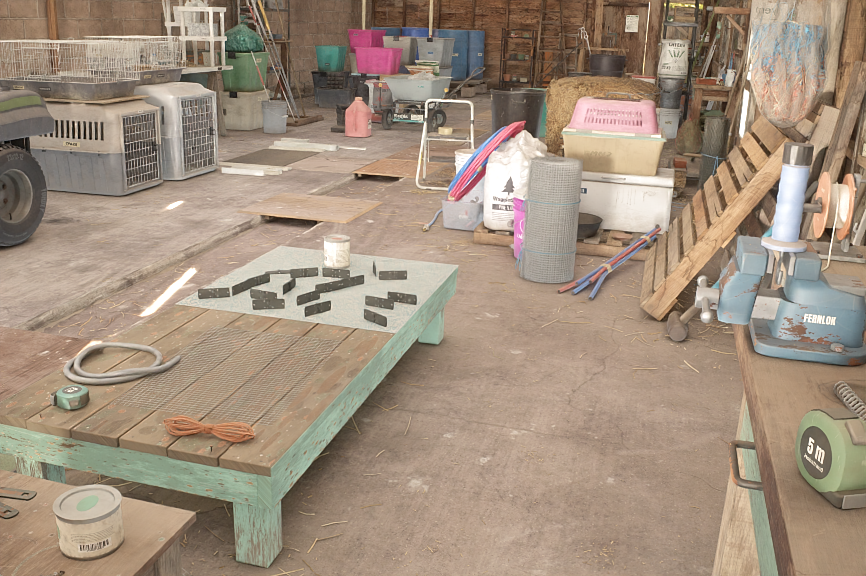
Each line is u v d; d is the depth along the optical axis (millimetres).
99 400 2211
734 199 3690
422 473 2535
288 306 2989
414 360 3383
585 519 2323
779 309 1127
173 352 2548
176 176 6832
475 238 5209
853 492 750
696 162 7794
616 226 5302
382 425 2829
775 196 4200
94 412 2145
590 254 5042
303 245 5033
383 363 2688
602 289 4391
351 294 3145
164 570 1502
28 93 4806
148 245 4918
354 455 2626
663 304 3909
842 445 739
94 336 3679
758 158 3745
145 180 6740
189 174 6926
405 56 14255
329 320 2865
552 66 16660
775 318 1136
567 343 3623
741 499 1333
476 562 2119
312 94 14850
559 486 2488
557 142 7659
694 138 9220
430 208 6155
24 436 2107
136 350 2553
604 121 5497
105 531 1398
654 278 4145
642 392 3156
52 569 1369
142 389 2284
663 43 10524
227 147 8706
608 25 20555
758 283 1116
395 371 3270
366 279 3333
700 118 9762
